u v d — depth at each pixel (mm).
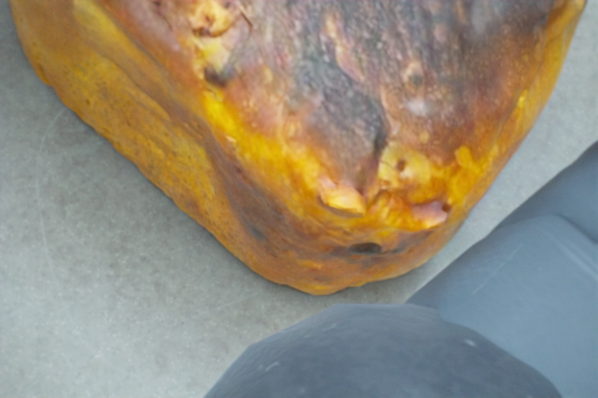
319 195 263
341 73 260
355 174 262
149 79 278
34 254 323
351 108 260
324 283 309
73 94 327
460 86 269
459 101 269
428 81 265
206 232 333
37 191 331
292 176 265
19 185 331
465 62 269
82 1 277
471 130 273
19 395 306
